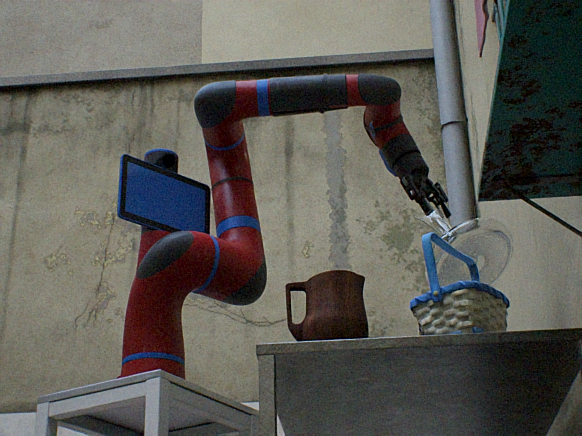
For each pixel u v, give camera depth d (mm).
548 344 1888
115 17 4916
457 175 3917
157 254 2296
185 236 2322
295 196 4129
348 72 4365
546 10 1478
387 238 4018
